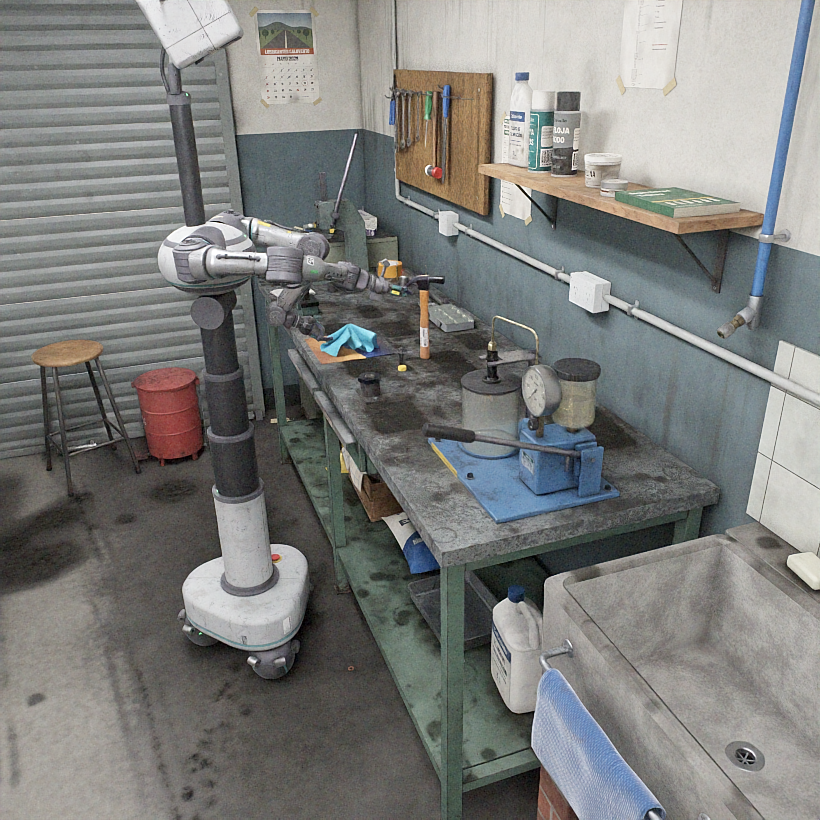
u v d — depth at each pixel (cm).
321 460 332.3
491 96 247.8
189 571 295.3
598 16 188.4
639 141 181.1
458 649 166.4
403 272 333.4
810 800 131.8
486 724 200.7
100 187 351.5
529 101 204.5
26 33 320.5
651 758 119.7
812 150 136.1
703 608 162.8
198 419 372.4
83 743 222.1
